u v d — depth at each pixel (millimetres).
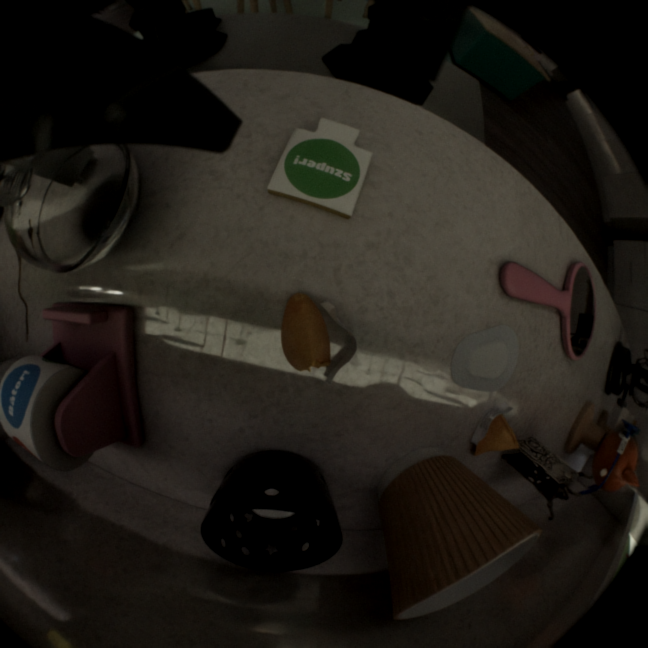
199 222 119
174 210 116
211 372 142
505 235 113
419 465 138
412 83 182
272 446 156
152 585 89
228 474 137
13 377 71
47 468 131
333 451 157
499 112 360
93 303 130
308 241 122
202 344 138
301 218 118
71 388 96
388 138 101
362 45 118
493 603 67
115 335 124
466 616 67
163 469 166
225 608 90
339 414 149
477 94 166
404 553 89
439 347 137
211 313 133
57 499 110
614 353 127
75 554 78
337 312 132
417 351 138
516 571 91
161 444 158
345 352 138
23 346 139
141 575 92
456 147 97
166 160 106
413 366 140
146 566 101
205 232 120
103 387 116
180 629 63
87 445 99
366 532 181
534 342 134
